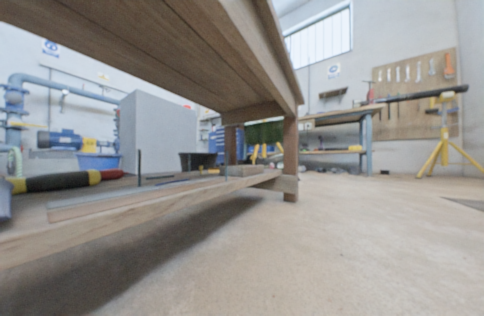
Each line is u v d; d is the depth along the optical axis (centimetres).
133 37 31.3
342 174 178.6
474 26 141.8
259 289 20.7
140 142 127.8
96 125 246.5
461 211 52.2
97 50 35.0
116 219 13.4
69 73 217.3
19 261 9.0
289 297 19.5
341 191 84.6
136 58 37.9
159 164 142.5
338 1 232.2
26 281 21.4
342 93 225.5
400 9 191.9
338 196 73.0
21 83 161.9
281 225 40.5
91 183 24.8
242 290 20.5
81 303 18.4
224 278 22.5
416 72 181.8
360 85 216.0
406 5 188.5
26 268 24.0
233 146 83.3
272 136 82.3
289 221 43.2
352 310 17.8
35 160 160.0
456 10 162.8
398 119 190.9
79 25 28.3
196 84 50.9
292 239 33.5
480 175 142.6
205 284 21.4
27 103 187.9
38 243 9.7
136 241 32.5
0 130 170.9
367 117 166.5
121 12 25.9
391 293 20.1
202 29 29.3
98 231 12.3
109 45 33.5
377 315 17.2
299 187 95.6
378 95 202.2
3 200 11.1
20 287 20.2
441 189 92.1
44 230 9.9
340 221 43.5
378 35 204.8
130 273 23.4
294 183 58.9
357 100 204.1
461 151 133.2
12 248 8.8
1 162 171.8
